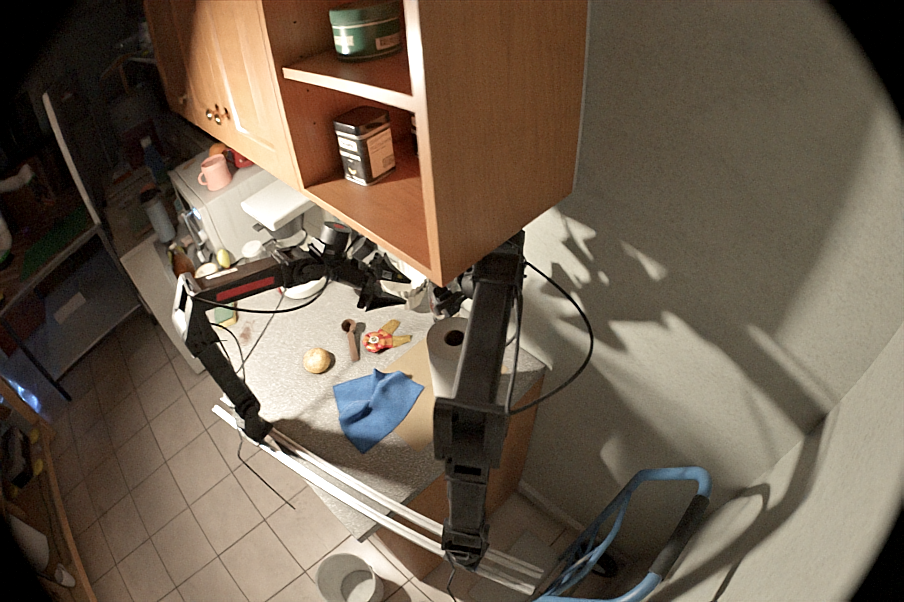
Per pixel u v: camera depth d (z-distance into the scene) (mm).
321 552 1625
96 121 3270
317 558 1605
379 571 1573
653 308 756
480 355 557
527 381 1089
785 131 397
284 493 1806
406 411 1047
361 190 734
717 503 885
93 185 3635
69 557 1244
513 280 618
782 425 632
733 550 589
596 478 1267
